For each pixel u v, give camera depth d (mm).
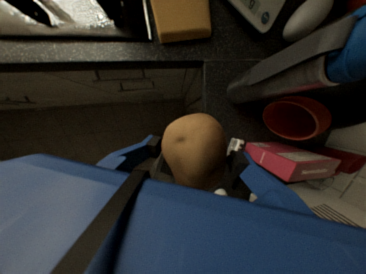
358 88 137
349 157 268
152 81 393
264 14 173
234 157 72
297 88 109
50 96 485
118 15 155
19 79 281
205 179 62
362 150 286
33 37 150
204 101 234
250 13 171
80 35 156
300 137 202
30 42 154
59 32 152
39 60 163
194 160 53
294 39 190
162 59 190
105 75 305
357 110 142
